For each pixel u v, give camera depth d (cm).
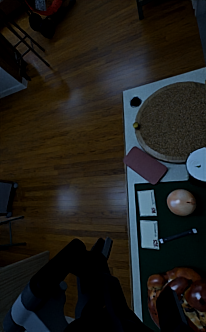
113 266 137.1
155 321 43.2
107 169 157.9
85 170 167.7
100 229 148.3
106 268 11.7
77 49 210.5
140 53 170.4
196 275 42.6
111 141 162.7
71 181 171.8
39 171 193.0
